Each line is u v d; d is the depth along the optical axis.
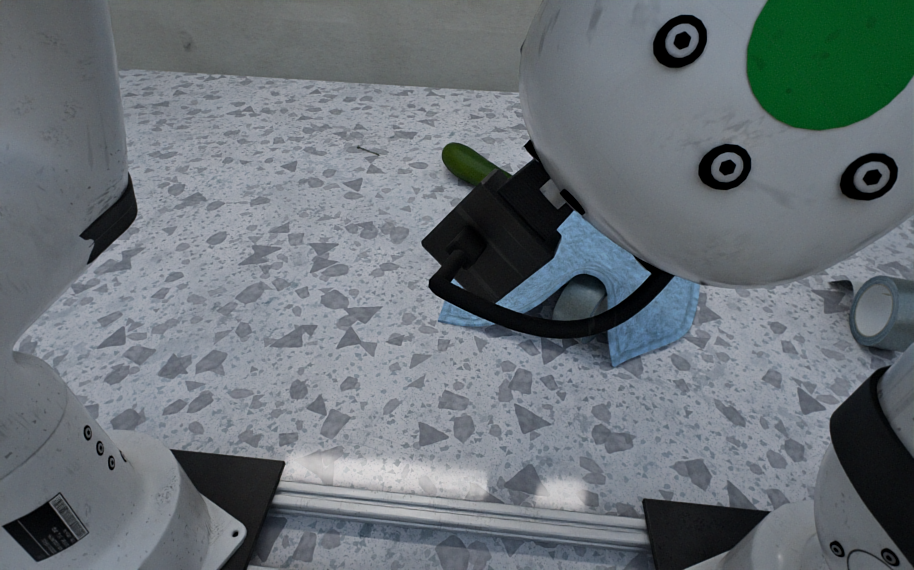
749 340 0.571
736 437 0.475
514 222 0.194
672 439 0.472
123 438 0.347
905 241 0.727
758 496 0.432
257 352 0.538
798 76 0.064
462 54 1.479
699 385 0.520
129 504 0.300
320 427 0.472
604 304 0.569
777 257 0.078
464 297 0.165
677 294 0.621
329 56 1.529
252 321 0.573
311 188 0.796
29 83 0.217
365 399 0.497
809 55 0.063
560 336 0.168
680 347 0.560
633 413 0.492
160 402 0.488
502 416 0.486
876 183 0.067
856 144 0.066
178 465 0.336
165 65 1.611
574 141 0.082
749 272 0.082
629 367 0.536
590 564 0.387
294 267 0.647
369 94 1.100
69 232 0.240
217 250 0.670
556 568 0.384
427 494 0.426
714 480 0.442
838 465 0.146
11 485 0.227
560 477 0.440
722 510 0.395
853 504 0.138
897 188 0.070
